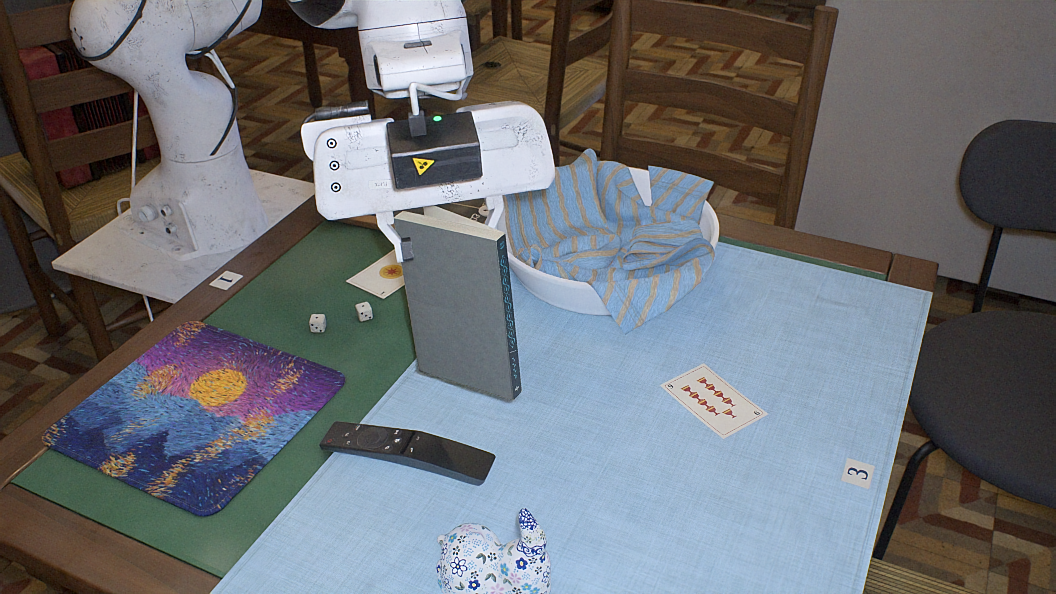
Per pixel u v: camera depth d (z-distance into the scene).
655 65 3.522
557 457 0.916
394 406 0.976
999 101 2.076
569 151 2.988
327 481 0.894
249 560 0.821
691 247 1.086
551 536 0.840
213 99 1.289
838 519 0.851
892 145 2.234
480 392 0.992
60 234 1.799
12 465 0.915
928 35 2.067
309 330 1.081
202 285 1.151
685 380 1.001
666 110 3.216
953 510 1.812
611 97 1.661
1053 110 2.038
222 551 0.832
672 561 0.817
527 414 0.964
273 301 1.126
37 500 0.879
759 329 1.071
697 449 0.923
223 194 1.360
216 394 0.991
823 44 1.447
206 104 1.283
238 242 1.397
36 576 0.959
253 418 0.962
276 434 0.943
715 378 1.004
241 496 0.883
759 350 1.041
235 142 1.351
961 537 1.760
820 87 1.484
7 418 2.042
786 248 1.203
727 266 1.171
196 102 1.272
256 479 0.899
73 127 1.867
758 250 1.202
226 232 1.384
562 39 2.012
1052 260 2.214
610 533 0.842
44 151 1.692
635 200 1.244
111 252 1.396
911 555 1.730
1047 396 1.383
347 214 0.795
